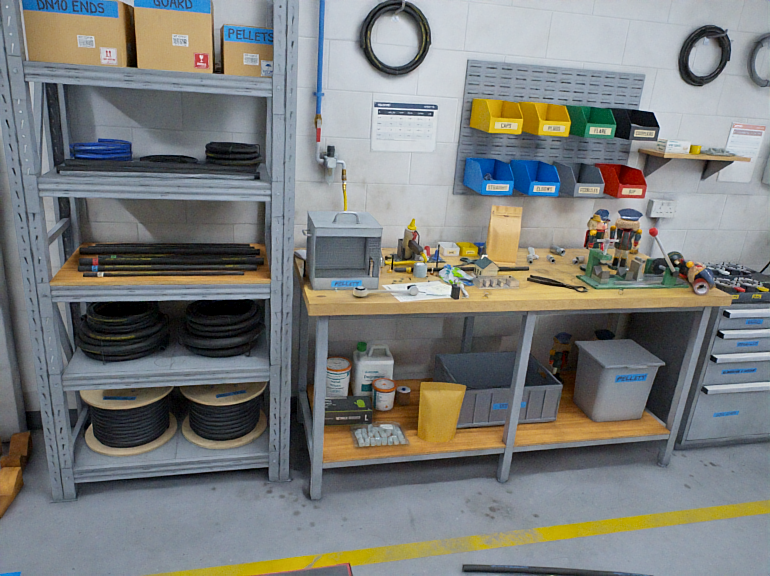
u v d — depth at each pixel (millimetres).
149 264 2285
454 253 2777
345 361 2788
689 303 2479
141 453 2440
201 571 2073
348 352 3014
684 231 3234
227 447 2512
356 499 2480
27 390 2702
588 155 2932
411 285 2235
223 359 2396
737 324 2767
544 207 2988
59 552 2107
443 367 2812
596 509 2529
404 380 3063
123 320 2275
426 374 3167
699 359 2827
